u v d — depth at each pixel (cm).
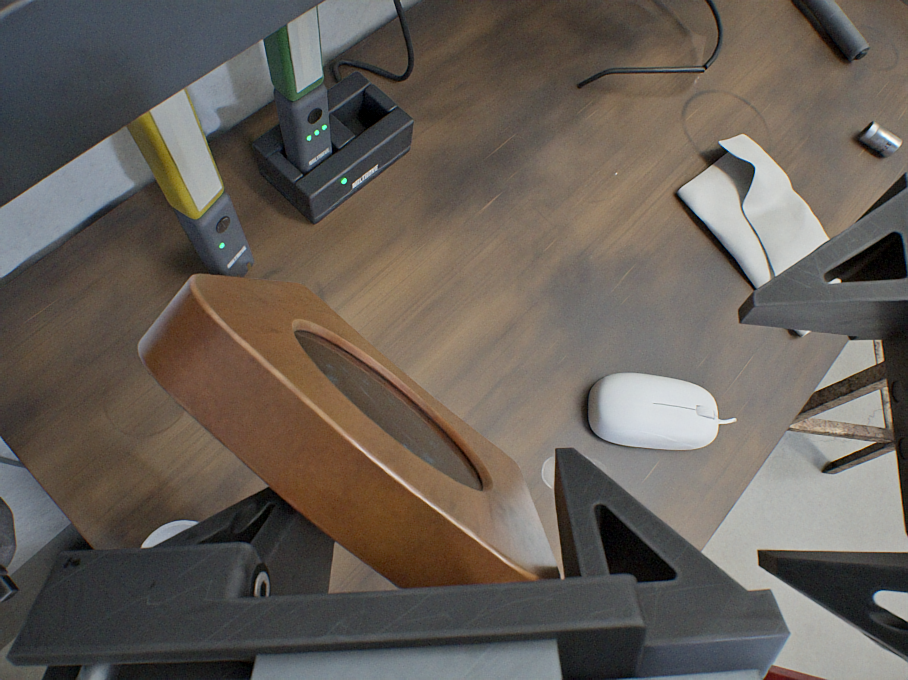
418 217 56.0
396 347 51.6
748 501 144.5
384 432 12.6
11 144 11.7
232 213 43.8
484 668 7.6
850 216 62.9
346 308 52.2
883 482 150.7
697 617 10.0
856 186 64.4
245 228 53.5
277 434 10.8
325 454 10.8
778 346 56.4
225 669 8.6
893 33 73.9
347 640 7.7
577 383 52.6
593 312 55.1
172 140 33.4
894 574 11.6
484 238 56.2
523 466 49.6
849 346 162.9
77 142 12.9
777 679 91.2
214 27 13.5
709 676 7.7
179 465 46.2
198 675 8.5
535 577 11.6
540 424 50.9
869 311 14.5
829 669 133.7
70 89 11.8
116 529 44.1
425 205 56.6
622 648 8.0
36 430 45.6
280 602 8.2
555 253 56.6
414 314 52.8
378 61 61.6
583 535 11.5
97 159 48.9
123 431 46.4
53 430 45.8
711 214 59.2
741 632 9.7
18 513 81.4
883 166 65.9
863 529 145.9
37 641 8.1
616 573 12.8
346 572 45.2
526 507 16.6
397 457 11.7
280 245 53.3
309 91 43.6
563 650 8.0
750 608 10.0
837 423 125.9
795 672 90.1
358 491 10.8
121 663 8.1
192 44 13.3
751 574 138.7
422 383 50.8
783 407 54.4
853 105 68.5
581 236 57.6
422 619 7.9
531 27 65.8
